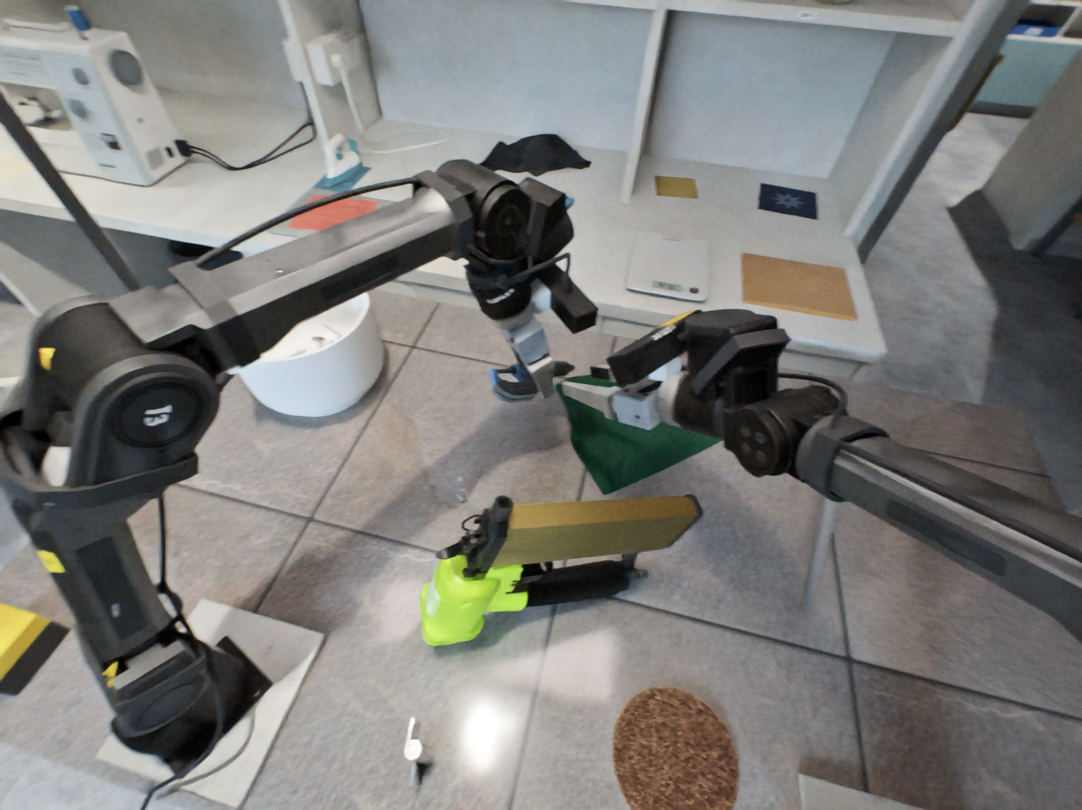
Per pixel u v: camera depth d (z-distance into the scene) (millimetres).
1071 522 241
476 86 1395
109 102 1090
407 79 1424
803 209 1253
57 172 516
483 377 804
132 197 1194
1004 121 3605
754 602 589
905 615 584
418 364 818
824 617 580
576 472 695
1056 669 552
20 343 1893
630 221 1194
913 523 284
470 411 758
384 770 477
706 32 1184
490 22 1271
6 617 503
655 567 612
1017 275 2380
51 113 1283
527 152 1346
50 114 1273
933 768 491
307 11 1148
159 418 262
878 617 582
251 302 288
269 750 480
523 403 772
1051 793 481
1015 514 251
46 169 507
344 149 1262
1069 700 533
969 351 2028
